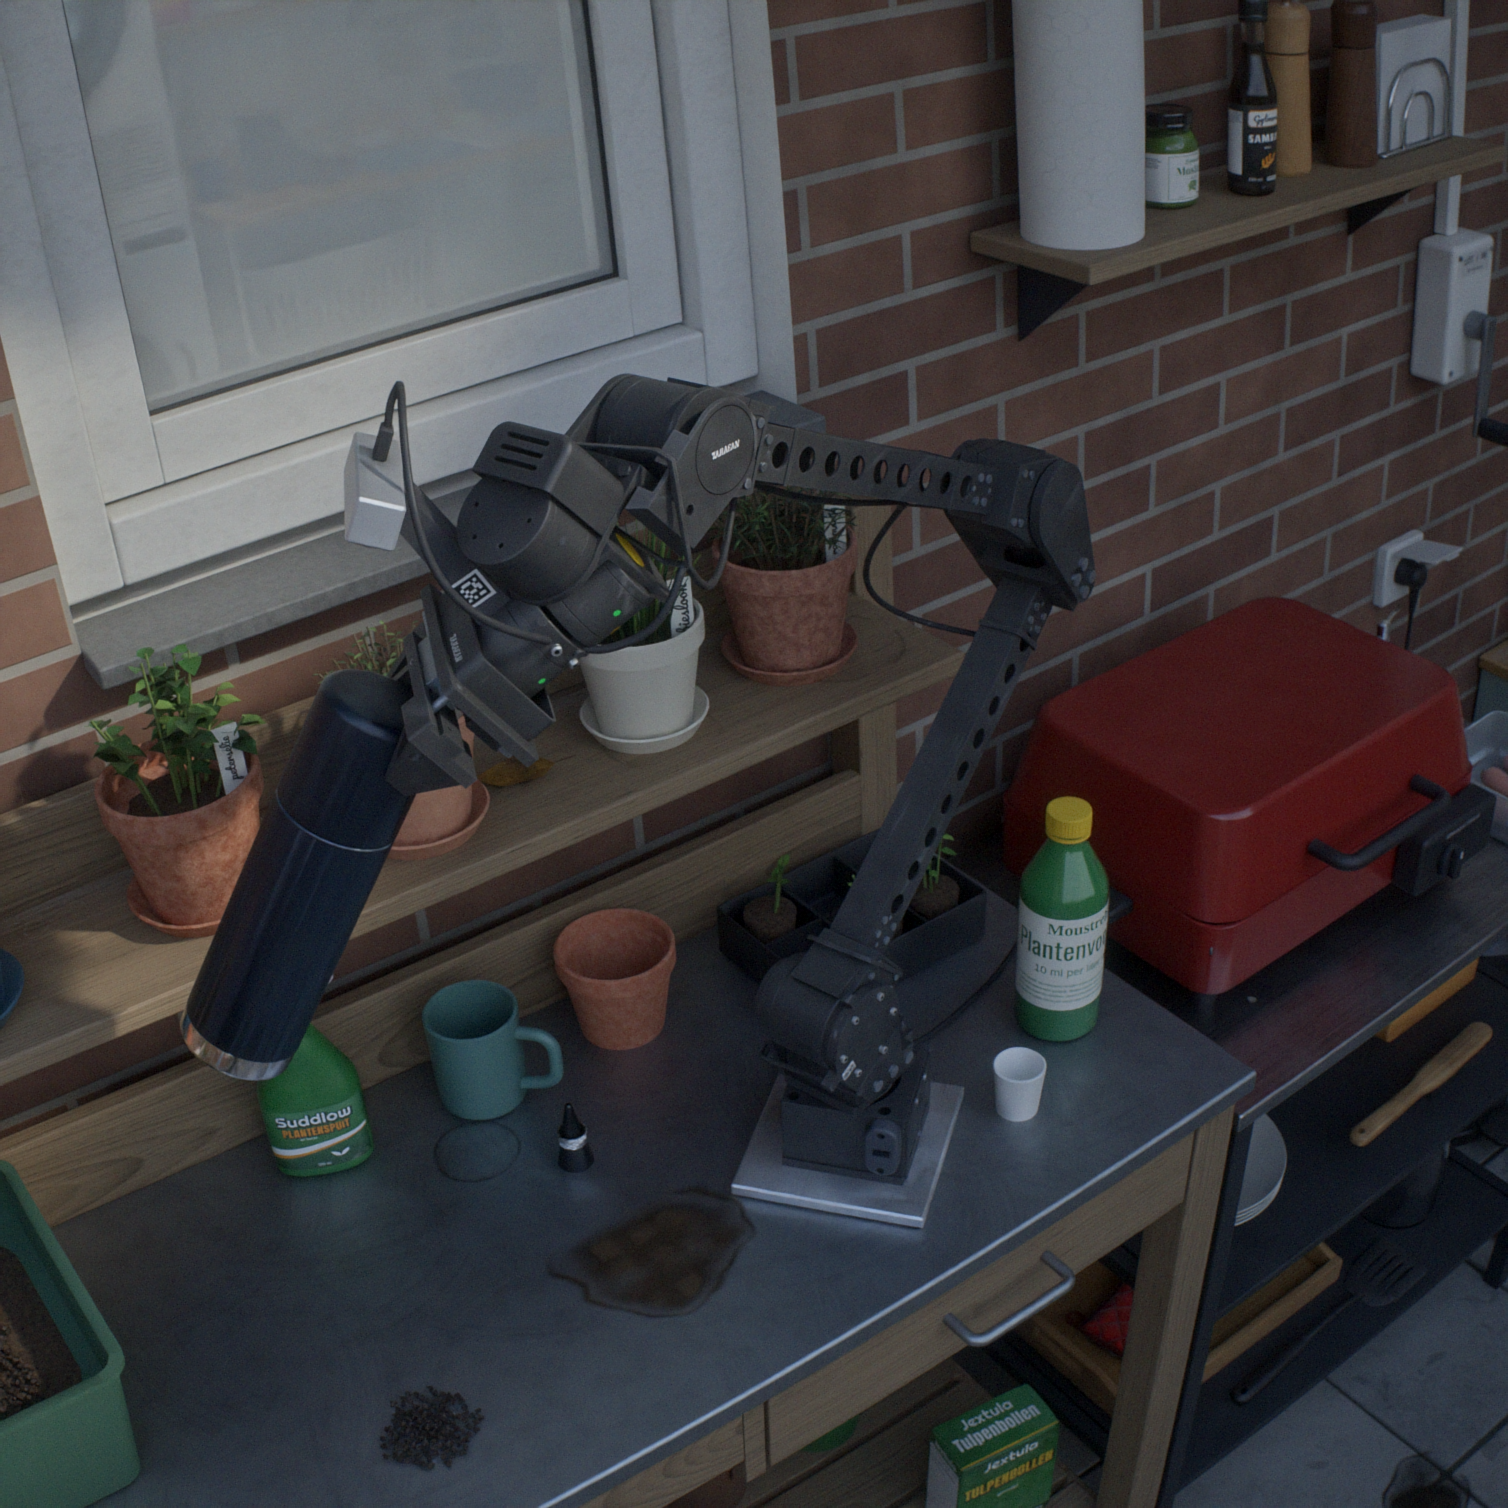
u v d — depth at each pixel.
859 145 1.415
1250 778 1.492
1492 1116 2.257
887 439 1.553
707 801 1.615
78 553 1.281
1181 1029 1.395
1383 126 1.599
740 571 1.369
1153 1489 1.622
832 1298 1.215
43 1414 1.054
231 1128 1.432
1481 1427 1.878
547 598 0.901
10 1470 1.070
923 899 1.523
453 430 1.395
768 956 1.495
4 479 1.180
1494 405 2.049
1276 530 1.899
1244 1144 1.462
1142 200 1.424
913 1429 1.811
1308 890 1.519
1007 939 1.533
